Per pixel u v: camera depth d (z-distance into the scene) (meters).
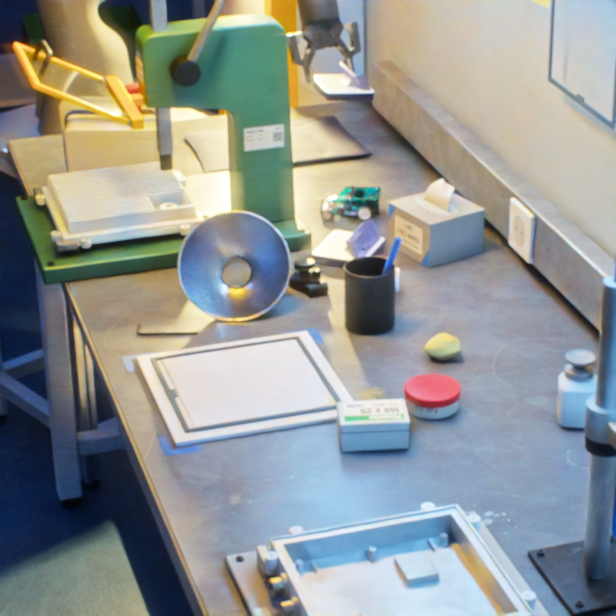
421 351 2.636
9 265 4.987
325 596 2.028
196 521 2.224
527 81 2.837
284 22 3.658
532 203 2.812
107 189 3.018
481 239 2.947
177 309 2.781
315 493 2.280
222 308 2.767
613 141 2.558
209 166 3.315
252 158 2.948
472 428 2.425
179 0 7.409
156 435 2.422
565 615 2.028
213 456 2.369
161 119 2.892
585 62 2.612
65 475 3.774
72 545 3.690
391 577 2.060
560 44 2.690
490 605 2.005
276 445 2.392
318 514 2.234
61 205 2.967
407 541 2.126
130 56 5.775
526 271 2.888
